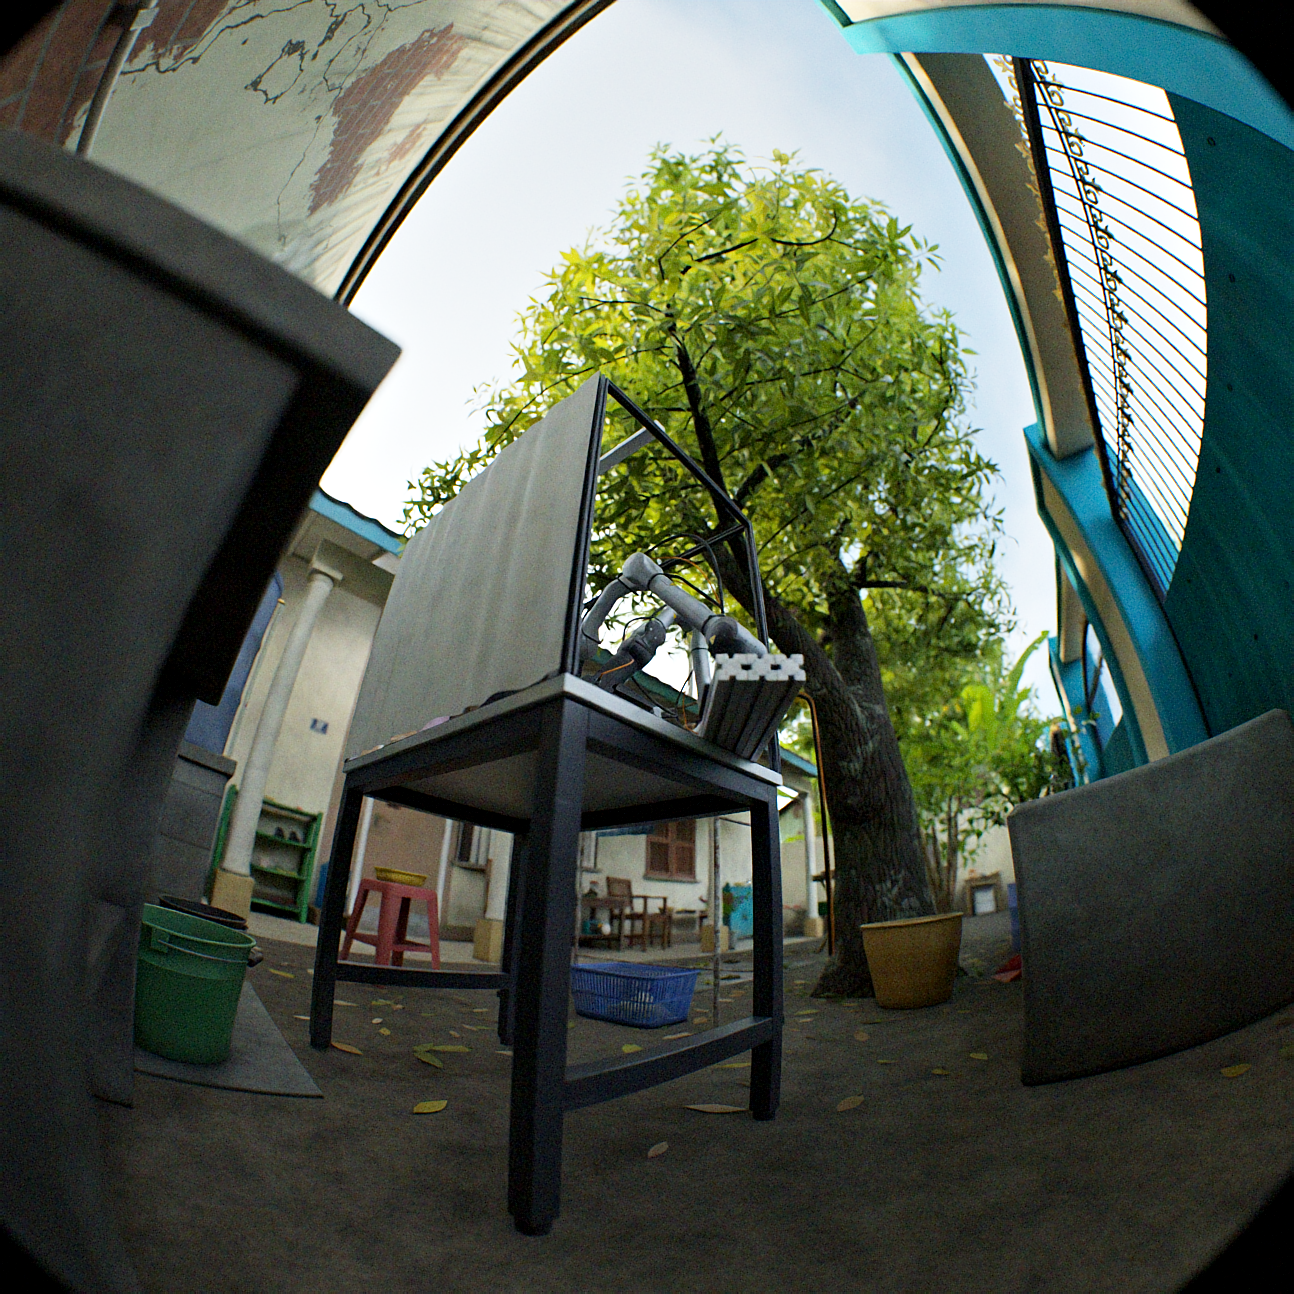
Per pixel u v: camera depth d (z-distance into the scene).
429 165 1.576
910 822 2.234
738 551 2.505
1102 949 0.540
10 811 0.071
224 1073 0.482
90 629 0.109
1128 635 1.628
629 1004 1.519
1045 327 1.347
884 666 5.378
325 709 4.033
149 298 0.135
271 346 0.186
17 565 0.088
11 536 0.086
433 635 1.008
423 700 0.915
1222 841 0.434
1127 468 1.294
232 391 0.169
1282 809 0.342
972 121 0.769
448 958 2.848
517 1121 0.397
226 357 0.168
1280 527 0.455
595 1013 1.593
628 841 6.326
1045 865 0.695
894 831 2.159
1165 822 0.544
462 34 0.665
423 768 0.858
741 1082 0.876
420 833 4.345
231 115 0.343
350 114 0.677
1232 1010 0.263
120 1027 0.306
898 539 2.454
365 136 0.861
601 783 1.035
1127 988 0.465
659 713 1.096
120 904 0.386
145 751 0.485
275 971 1.362
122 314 0.124
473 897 4.481
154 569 0.132
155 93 0.165
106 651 0.113
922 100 0.808
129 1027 0.317
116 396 0.124
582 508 0.812
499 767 0.972
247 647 1.789
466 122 1.410
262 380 0.182
